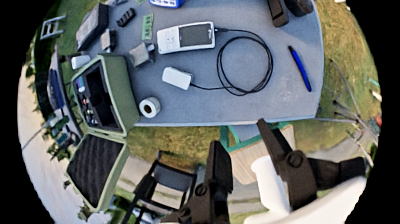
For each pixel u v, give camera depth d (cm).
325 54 45.7
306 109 22.0
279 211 16.7
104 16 16.1
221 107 26.5
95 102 25.0
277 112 24.4
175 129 109.4
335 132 73.3
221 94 25.0
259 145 35.3
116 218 1951.7
